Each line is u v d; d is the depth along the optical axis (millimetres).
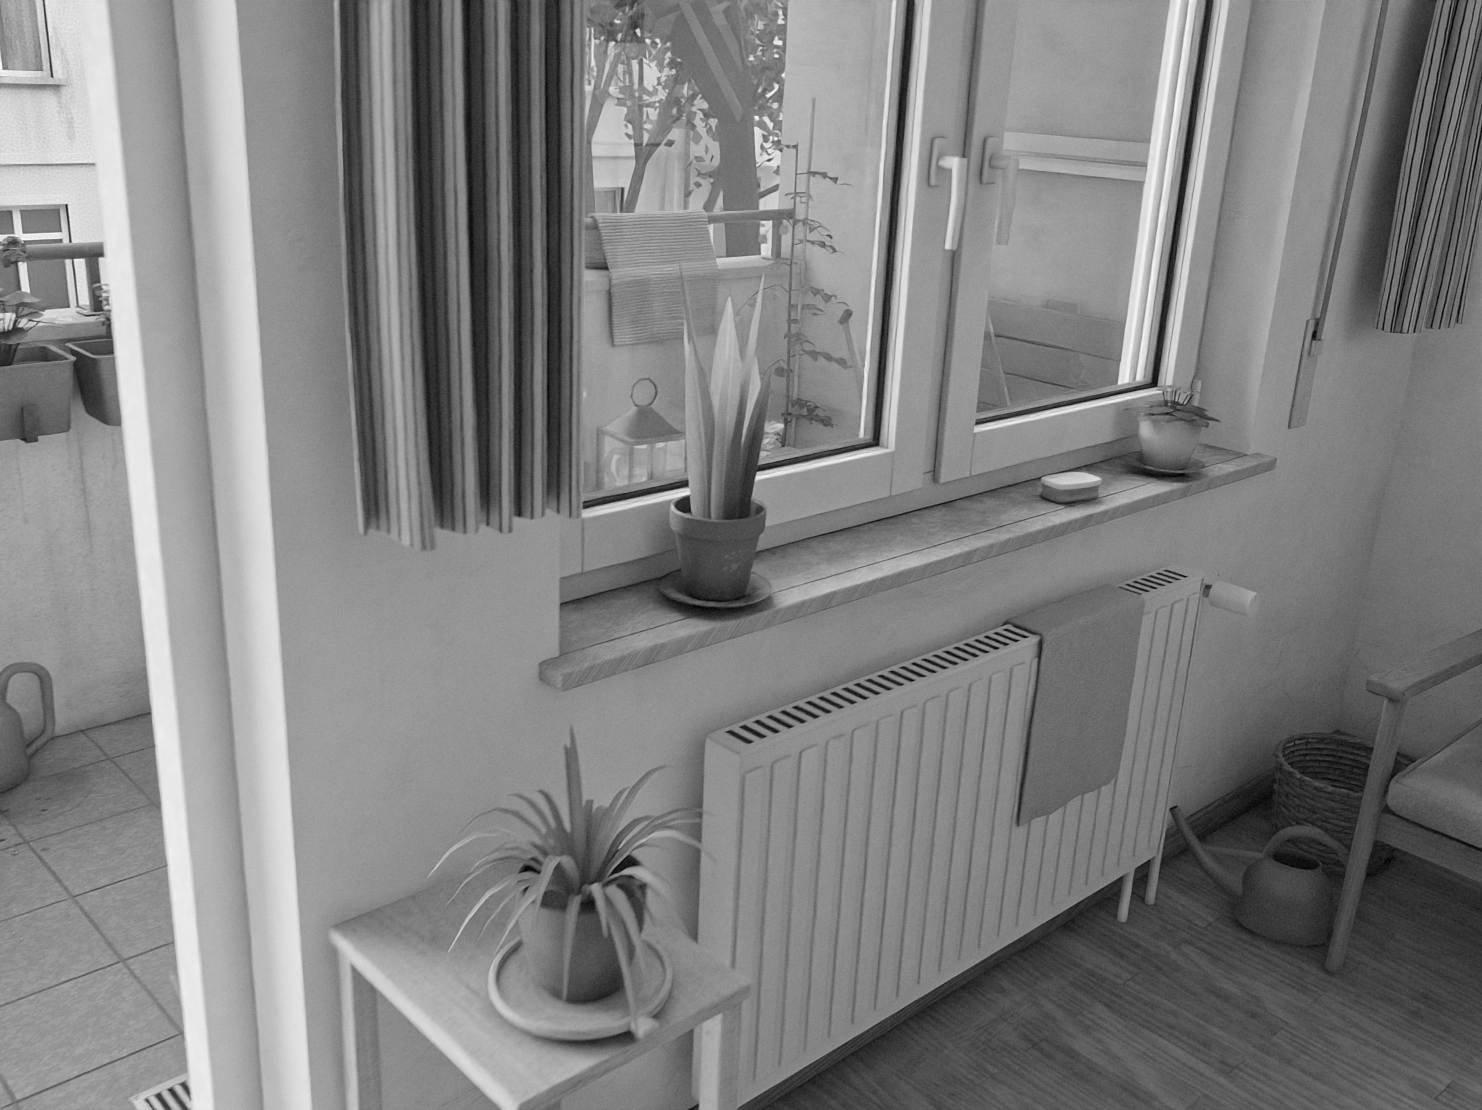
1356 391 2947
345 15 1213
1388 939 2685
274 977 1603
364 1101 1581
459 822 1631
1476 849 2373
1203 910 2751
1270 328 2621
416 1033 1675
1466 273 2849
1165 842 2888
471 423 1331
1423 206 2663
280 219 1293
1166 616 2421
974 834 2196
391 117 1205
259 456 1358
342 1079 1618
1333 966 2572
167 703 1511
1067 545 2352
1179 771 2874
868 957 2086
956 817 2148
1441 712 3196
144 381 1380
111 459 3126
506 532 1399
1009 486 2418
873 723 1944
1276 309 2616
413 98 1256
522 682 1637
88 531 3135
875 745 1959
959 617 2198
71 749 3165
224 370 1380
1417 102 2618
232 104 1254
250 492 1391
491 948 1500
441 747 1584
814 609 1886
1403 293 2720
